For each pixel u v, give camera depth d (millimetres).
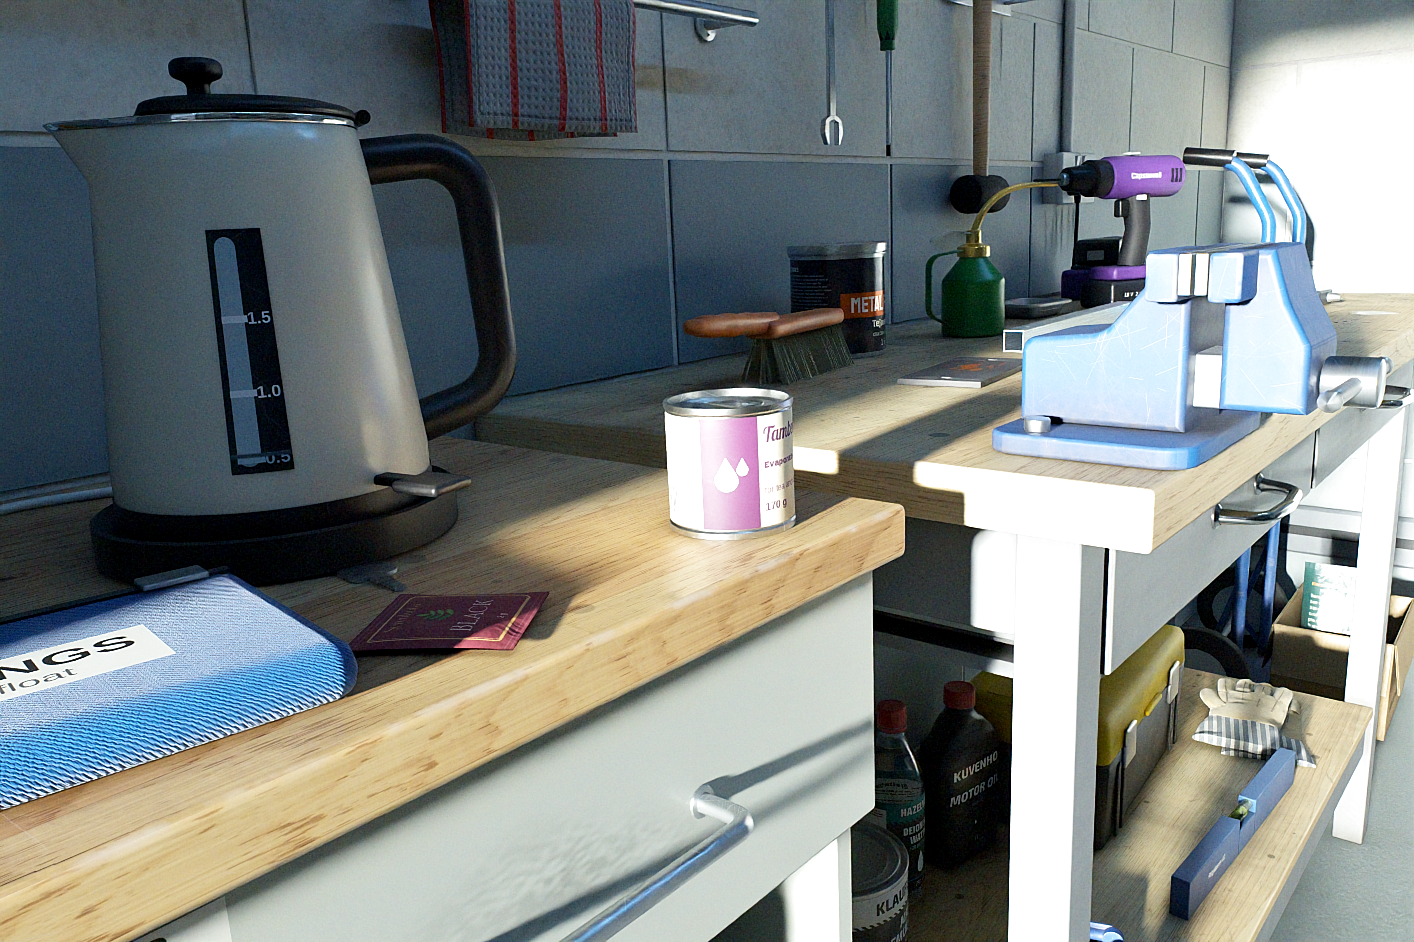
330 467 515
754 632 523
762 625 527
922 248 1559
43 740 309
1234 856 1356
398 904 379
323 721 357
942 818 1347
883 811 1266
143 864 294
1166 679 1567
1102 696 1422
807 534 543
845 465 725
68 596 498
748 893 544
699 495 538
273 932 343
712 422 527
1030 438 685
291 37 813
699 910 514
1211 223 2578
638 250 1119
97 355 735
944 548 755
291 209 499
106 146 492
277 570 499
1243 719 1673
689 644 462
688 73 1147
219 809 309
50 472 721
